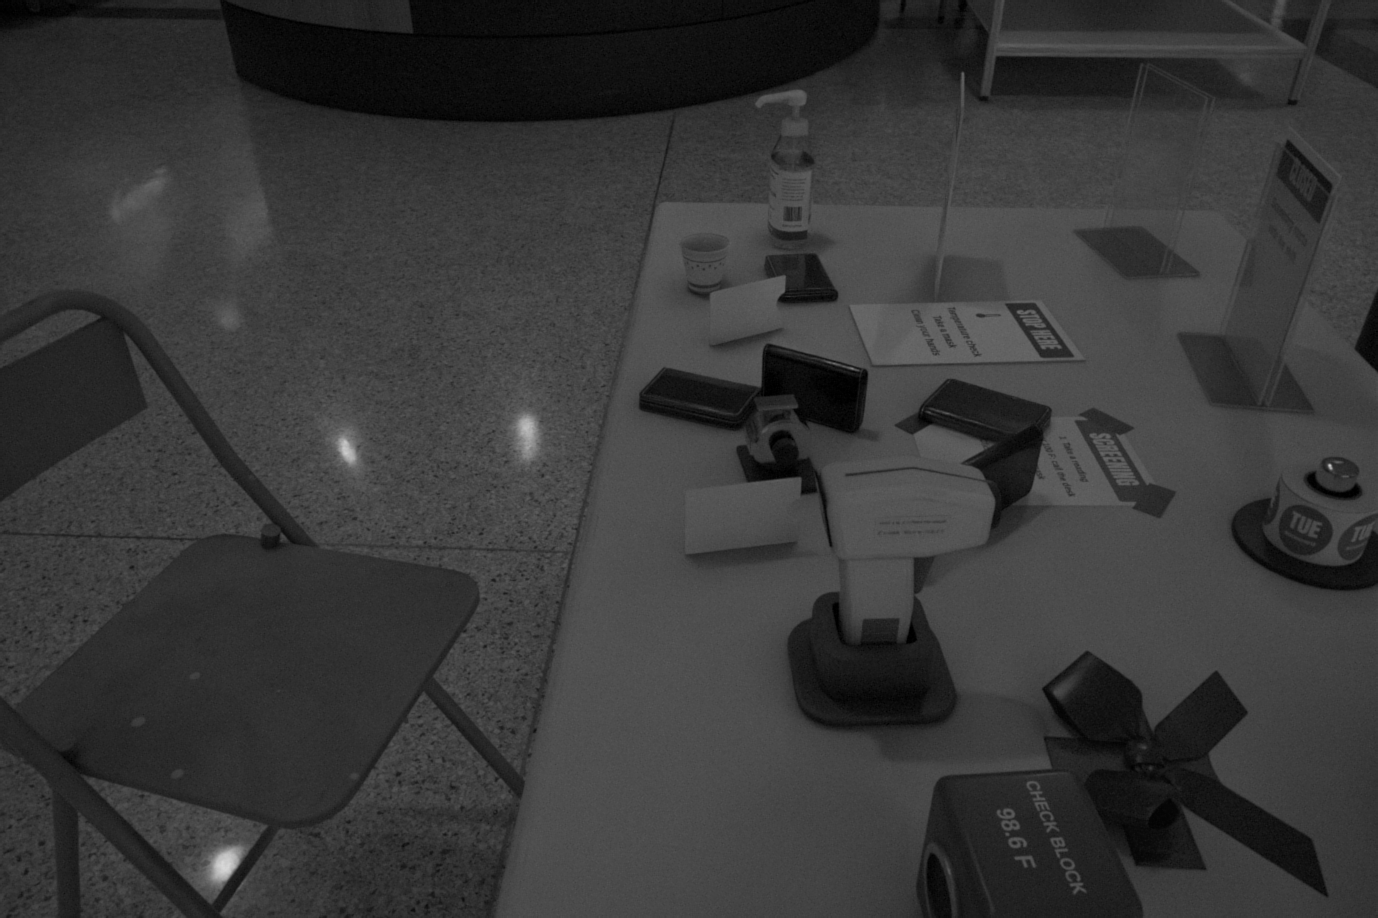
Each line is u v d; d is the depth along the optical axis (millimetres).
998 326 1153
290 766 1024
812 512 879
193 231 3355
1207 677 723
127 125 4277
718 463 939
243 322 2829
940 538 640
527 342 2733
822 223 1409
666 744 675
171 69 5005
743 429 986
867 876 597
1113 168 3830
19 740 987
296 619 1195
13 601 1911
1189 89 1178
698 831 621
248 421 2415
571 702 705
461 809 1535
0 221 3421
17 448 1109
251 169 3842
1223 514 876
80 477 2233
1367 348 1898
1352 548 803
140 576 1967
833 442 967
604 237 3314
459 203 3560
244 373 2600
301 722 1069
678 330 1153
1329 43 5356
